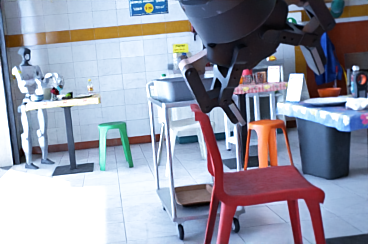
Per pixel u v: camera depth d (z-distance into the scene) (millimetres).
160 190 3065
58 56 5645
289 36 401
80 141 5795
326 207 2867
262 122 3744
